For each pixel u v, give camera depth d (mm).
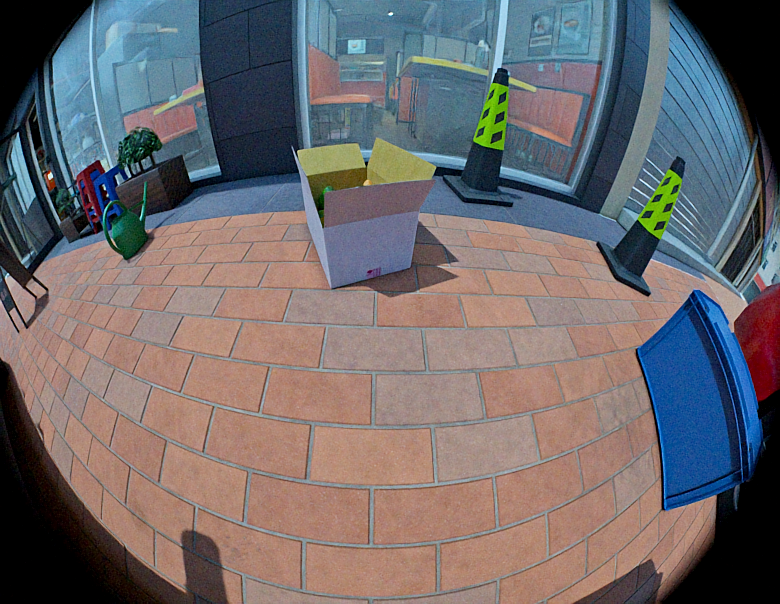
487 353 507
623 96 591
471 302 613
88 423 227
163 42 723
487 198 1048
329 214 441
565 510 241
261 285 623
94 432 223
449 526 264
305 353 492
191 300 570
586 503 236
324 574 194
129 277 625
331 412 409
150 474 235
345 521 271
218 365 447
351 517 277
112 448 227
